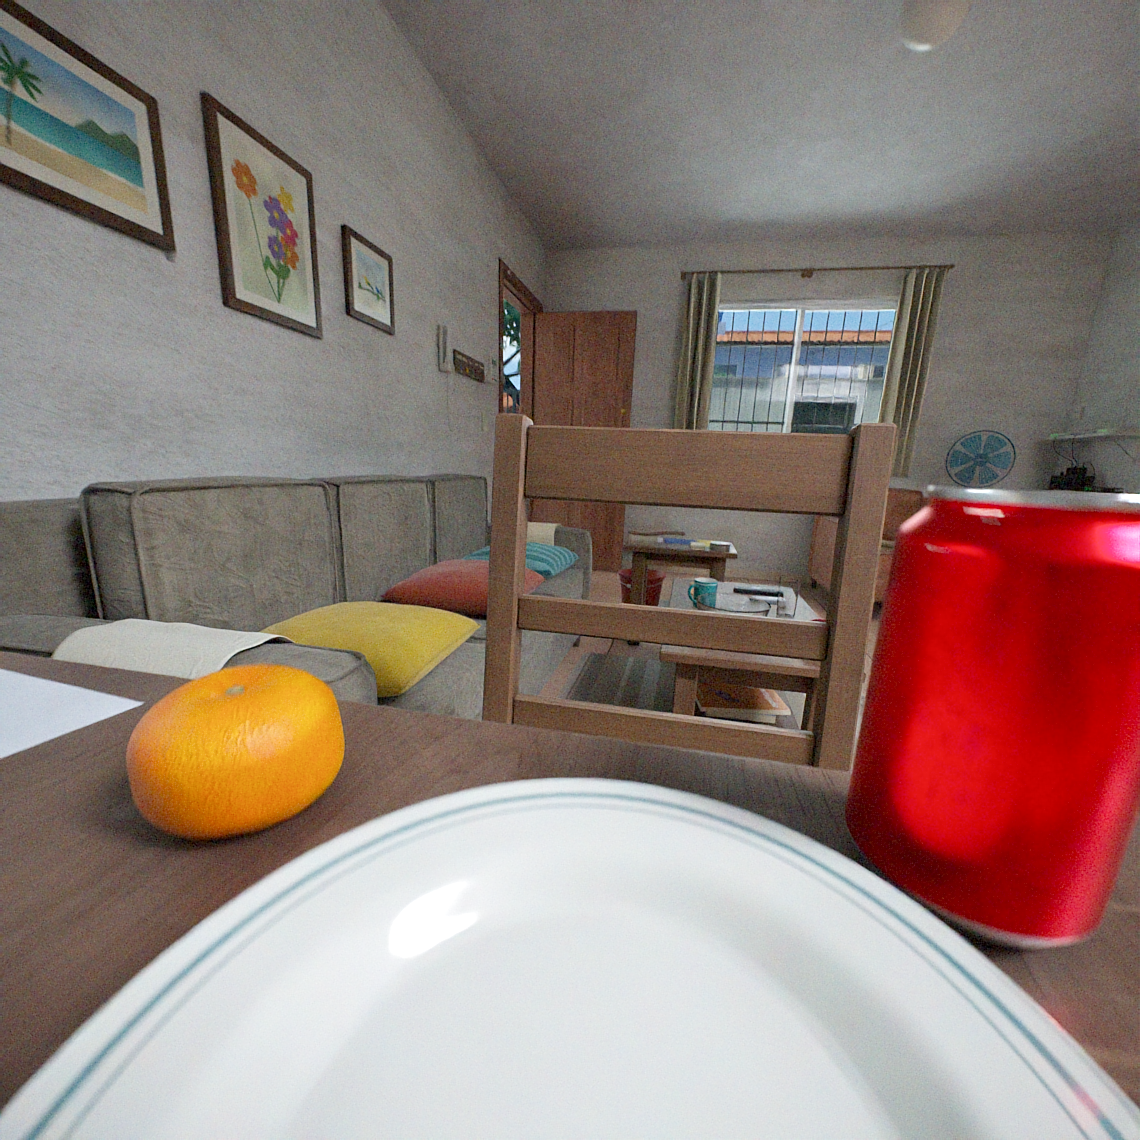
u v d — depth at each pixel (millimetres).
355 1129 94
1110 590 110
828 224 3540
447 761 218
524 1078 102
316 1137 92
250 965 110
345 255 1869
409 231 2273
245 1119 91
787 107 2430
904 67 2164
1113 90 2239
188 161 1304
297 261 1651
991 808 128
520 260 3615
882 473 491
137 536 882
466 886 139
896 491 3597
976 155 2724
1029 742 122
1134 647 112
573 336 4037
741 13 1944
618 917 140
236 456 1516
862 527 499
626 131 2655
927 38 1733
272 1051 99
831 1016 114
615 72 2262
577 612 571
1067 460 3694
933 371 3821
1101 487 3151
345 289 1897
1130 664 113
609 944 132
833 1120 98
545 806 164
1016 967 136
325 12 1698
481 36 2102
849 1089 103
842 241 3753
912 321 3679
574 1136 94
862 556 501
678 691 1387
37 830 169
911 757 141
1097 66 2115
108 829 171
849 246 3752
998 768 126
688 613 548
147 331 1244
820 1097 101
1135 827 195
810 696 1328
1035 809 124
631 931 136
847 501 503
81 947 130
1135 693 115
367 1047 107
